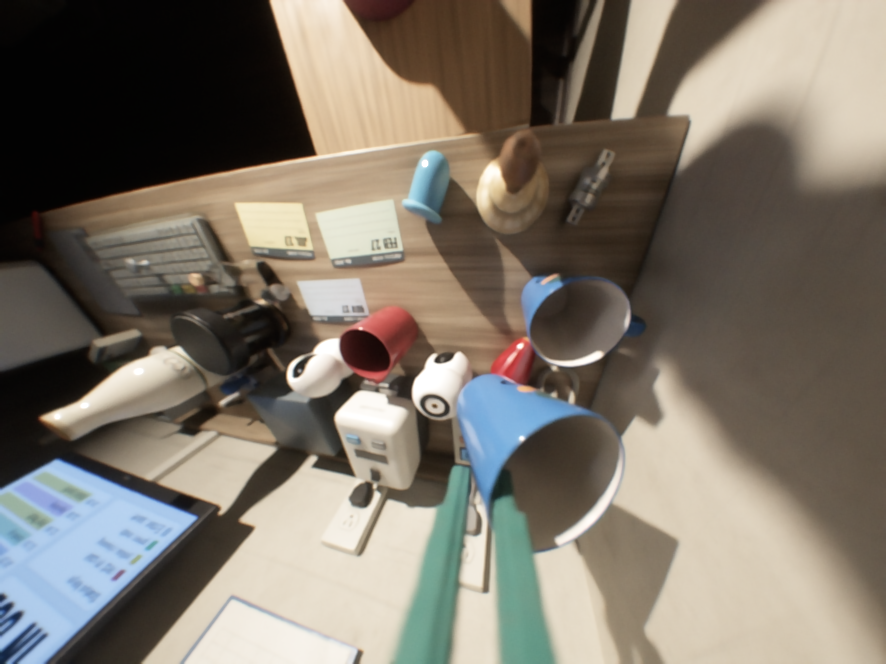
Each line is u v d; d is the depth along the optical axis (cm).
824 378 9.8
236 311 34.3
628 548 23.4
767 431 12.1
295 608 30.3
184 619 29.0
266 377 51.3
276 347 41.6
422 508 42.2
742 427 13.5
